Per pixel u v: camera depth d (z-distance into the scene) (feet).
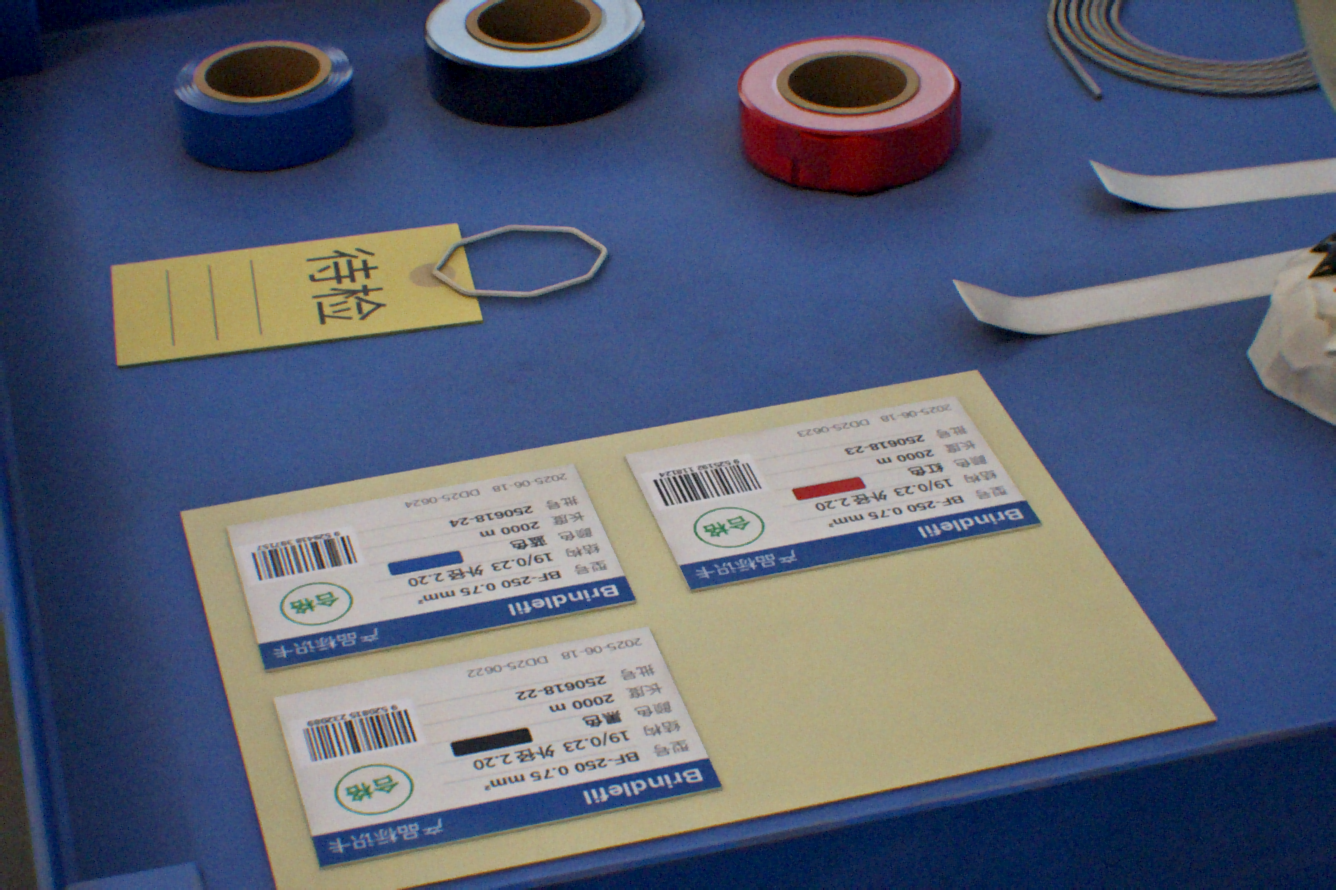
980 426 2.302
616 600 2.129
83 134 2.764
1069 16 2.887
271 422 2.345
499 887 1.689
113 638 2.119
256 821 1.950
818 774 1.967
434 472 2.275
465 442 2.312
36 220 2.631
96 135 2.761
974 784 1.957
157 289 2.517
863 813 1.731
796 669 2.061
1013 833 1.763
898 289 2.481
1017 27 2.882
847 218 2.582
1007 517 2.197
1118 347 2.395
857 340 2.416
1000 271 2.500
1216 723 2.000
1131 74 2.782
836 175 2.607
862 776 1.964
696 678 2.056
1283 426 2.293
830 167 2.605
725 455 2.277
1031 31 2.874
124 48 2.913
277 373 2.405
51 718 2.044
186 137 2.709
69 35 2.943
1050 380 2.358
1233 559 2.153
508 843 1.921
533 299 2.487
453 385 2.381
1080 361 2.380
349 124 2.723
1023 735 1.993
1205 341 2.399
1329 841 1.835
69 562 2.198
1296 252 2.511
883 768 1.970
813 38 2.875
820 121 2.606
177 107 2.708
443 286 2.504
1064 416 2.315
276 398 2.374
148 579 2.177
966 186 2.622
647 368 2.392
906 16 2.909
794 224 2.576
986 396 2.337
